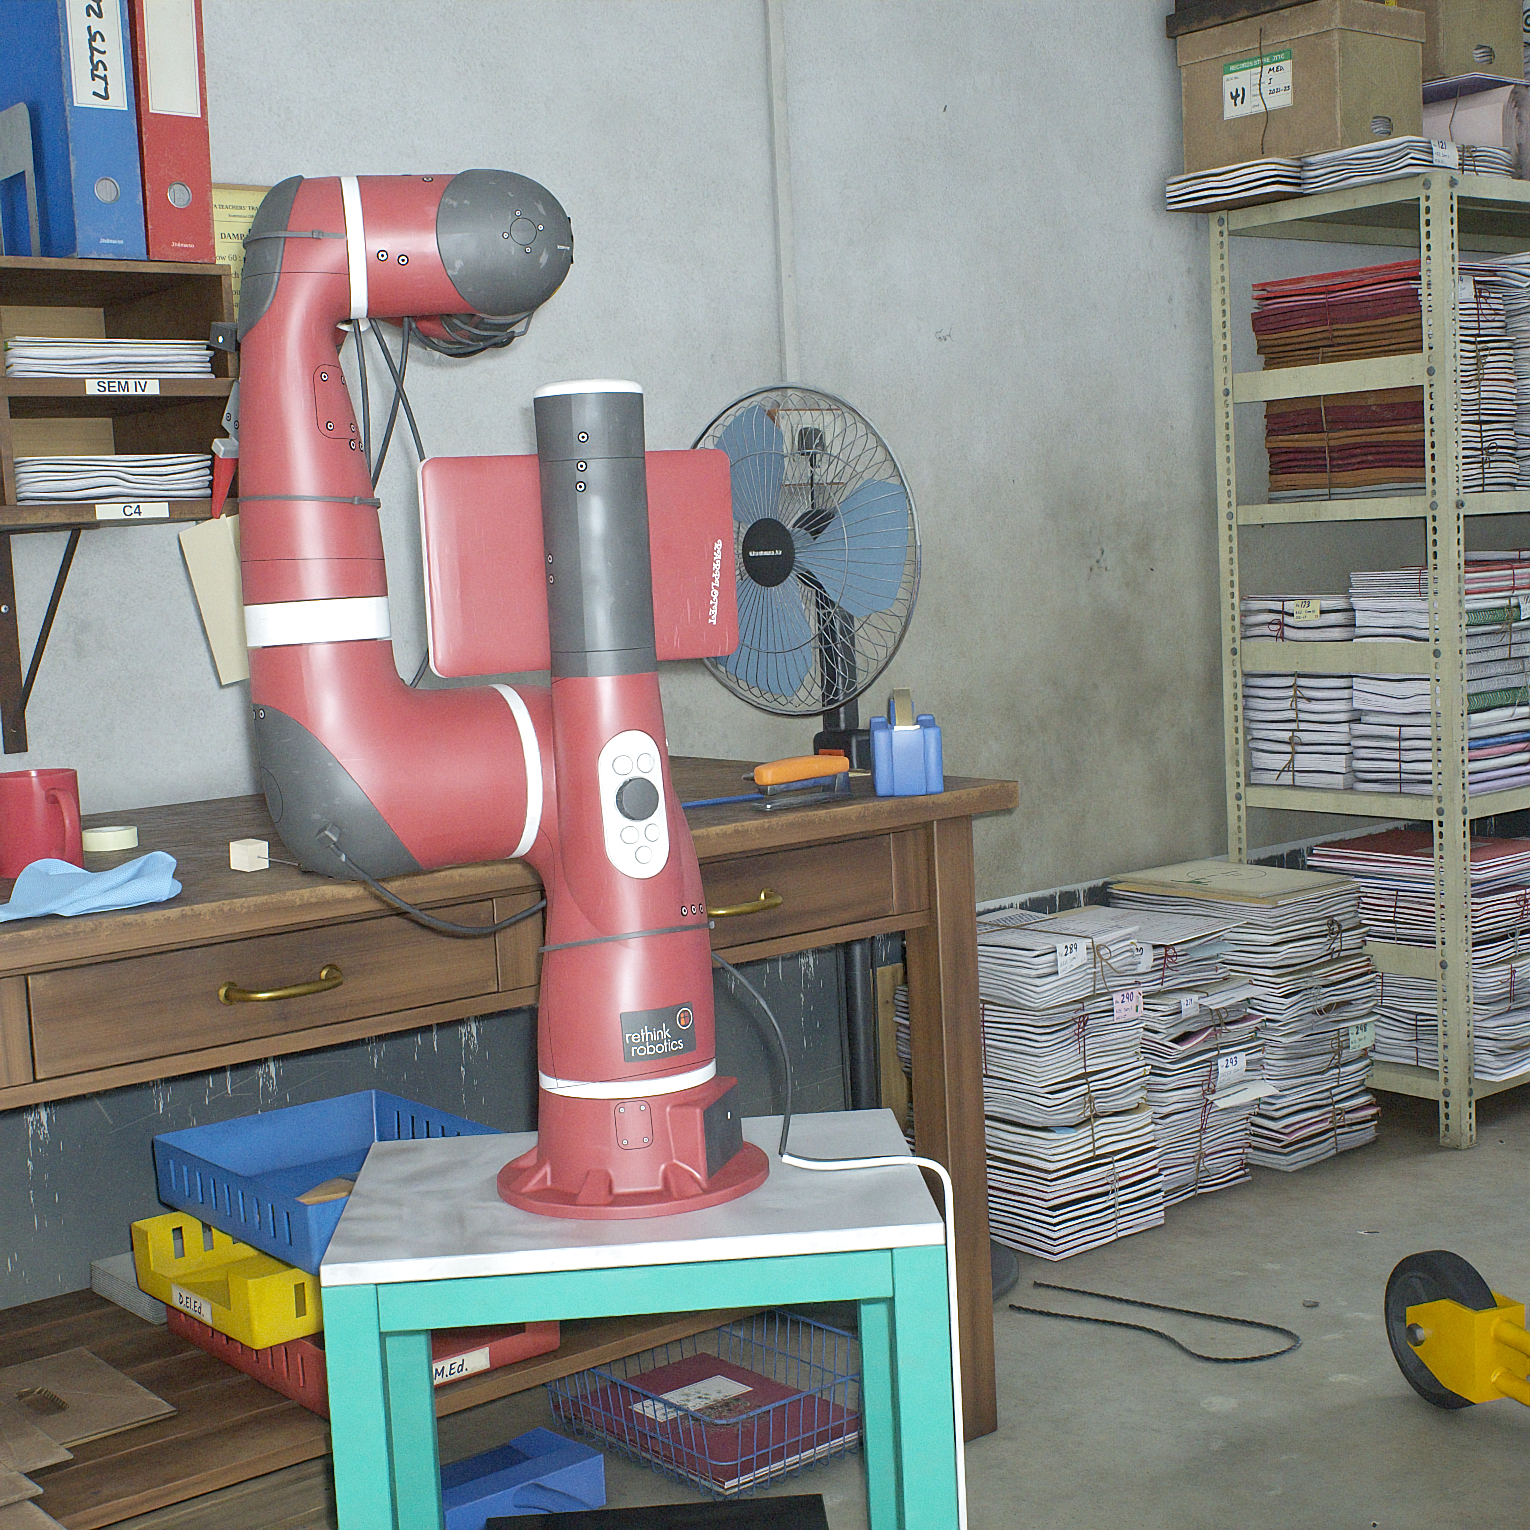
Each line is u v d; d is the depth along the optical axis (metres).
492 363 3.043
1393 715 3.751
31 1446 2.115
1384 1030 3.830
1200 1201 3.464
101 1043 1.934
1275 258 4.054
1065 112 3.704
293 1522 2.278
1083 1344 2.888
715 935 2.347
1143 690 3.887
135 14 2.367
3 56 2.457
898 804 2.435
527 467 1.682
